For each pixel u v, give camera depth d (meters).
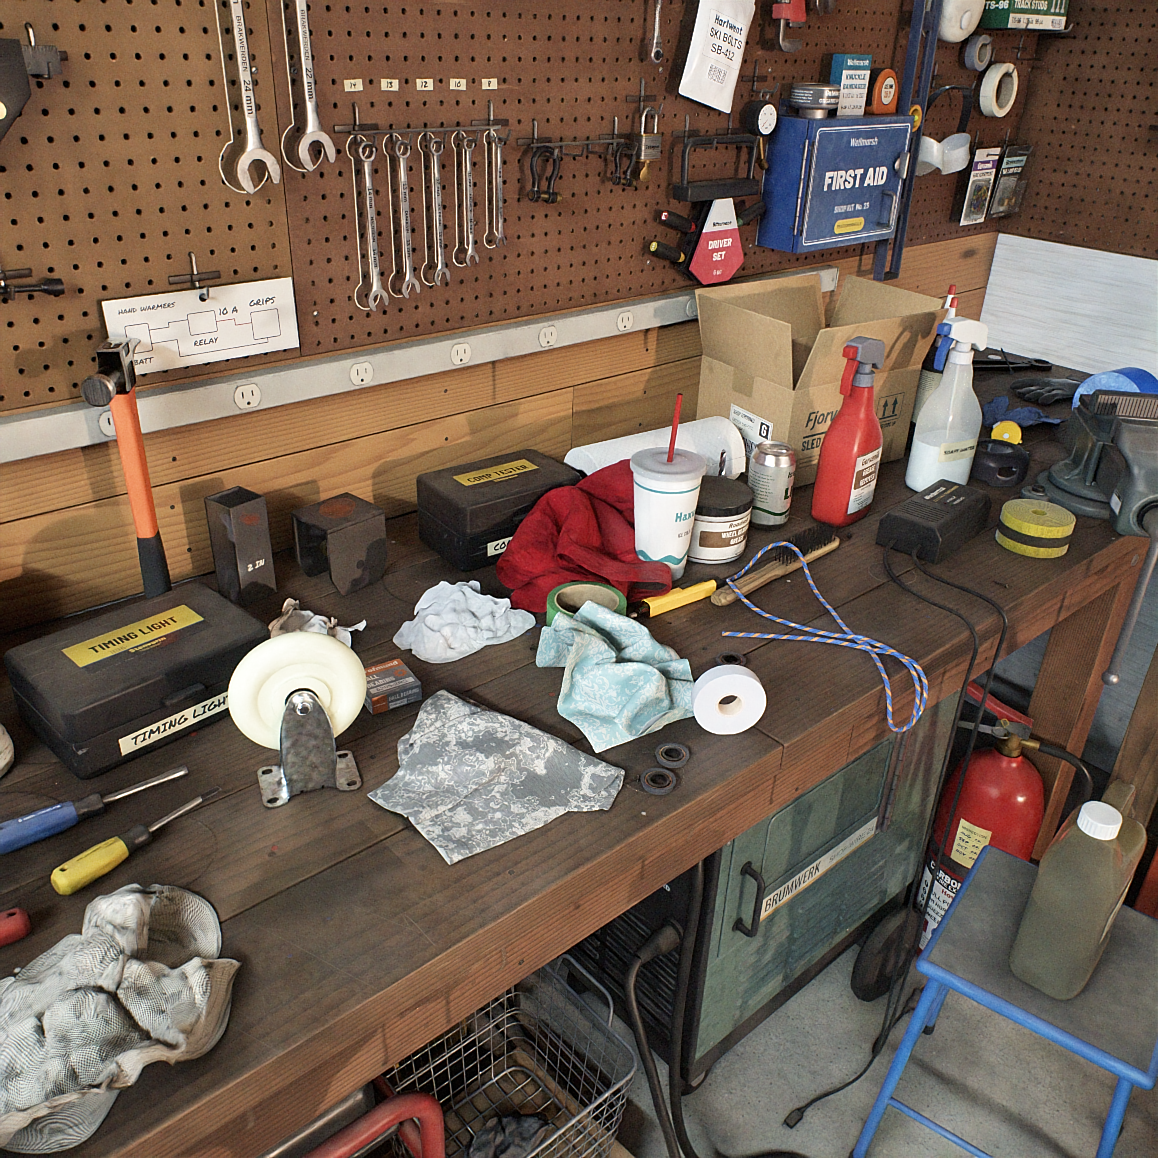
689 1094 1.756
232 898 0.862
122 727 0.989
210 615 1.098
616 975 1.642
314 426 1.374
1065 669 1.828
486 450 1.590
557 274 1.548
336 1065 0.819
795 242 1.753
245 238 1.214
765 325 1.556
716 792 1.014
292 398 1.305
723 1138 1.688
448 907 0.862
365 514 1.296
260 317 1.245
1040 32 2.111
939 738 1.736
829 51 1.755
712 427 1.603
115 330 1.140
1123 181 2.120
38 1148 0.667
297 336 1.285
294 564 1.384
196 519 1.312
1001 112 2.098
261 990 0.783
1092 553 1.496
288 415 1.342
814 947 1.722
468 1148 1.518
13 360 1.100
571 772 1.008
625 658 1.150
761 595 1.352
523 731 1.027
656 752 1.042
